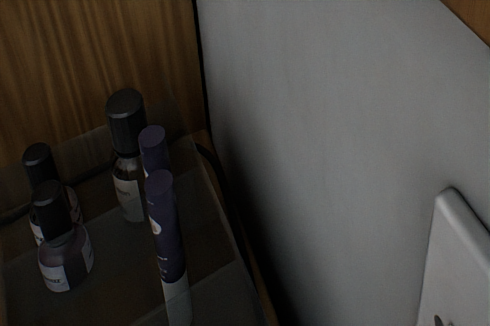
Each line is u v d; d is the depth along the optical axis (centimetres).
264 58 35.2
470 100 16.0
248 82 40.6
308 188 32.4
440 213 17.2
